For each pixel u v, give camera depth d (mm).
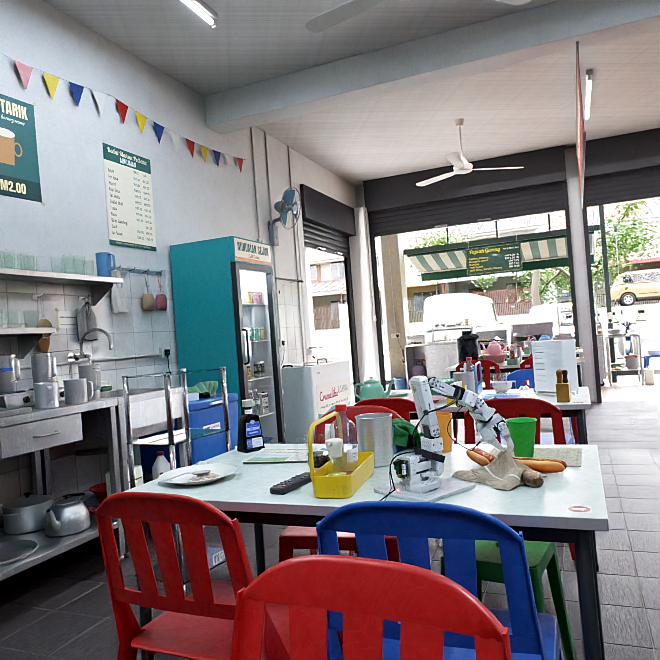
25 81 3550
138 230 4413
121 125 4334
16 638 2389
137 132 4491
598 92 5975
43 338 3510
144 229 4475
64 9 3859
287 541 2074
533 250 10947
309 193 7260
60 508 3008
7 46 3483
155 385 4473
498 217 8110
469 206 8276
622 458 4628
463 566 1027
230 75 4986
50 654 2244
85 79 4037
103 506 1311
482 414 1424
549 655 1212
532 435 1600
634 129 7261
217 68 4842
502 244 9890
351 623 774
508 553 999
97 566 3130
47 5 3780
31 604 2709
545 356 2947
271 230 6297
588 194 7685
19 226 3470
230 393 4366
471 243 10879
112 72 4287
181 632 1435
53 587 2889
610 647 2006
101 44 4204
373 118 6231
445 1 4100
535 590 1622
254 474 1689
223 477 1681
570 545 2747
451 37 4491
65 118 3850
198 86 5151
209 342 4572
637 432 5598
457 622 710
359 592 776
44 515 3130
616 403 7533
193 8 3803
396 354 11165
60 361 3673
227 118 5269
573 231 7834
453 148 7485
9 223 3409
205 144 5331
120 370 4145
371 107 5924
